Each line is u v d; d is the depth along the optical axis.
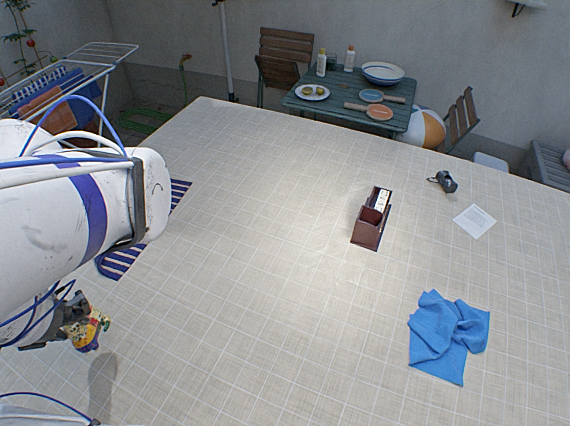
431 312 0.705
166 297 0.733
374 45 1.981
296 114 2.610
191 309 0.714
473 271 0.788
